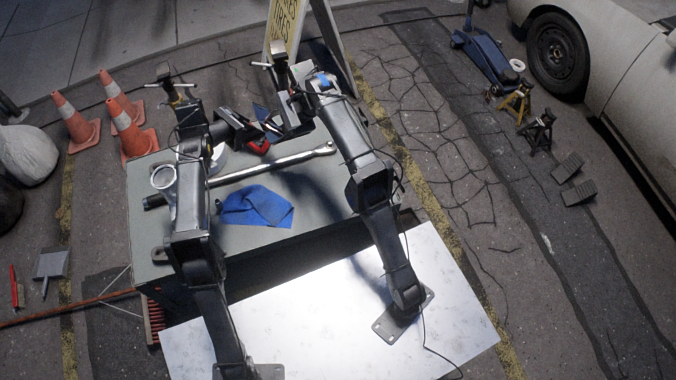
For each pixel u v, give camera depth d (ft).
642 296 5.412
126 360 5.003
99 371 4.864
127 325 5.308
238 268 3.865
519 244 6.066
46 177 6.698
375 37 9.031
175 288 3.731
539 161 7.009
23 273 5.667
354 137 2.464
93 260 5.880
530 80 8.330
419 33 9.171
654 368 4.744
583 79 6.881
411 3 10.012
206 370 2.834
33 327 5.145
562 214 6.364
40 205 6.473
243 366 2.392
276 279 5.221
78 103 8.053
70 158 7.114
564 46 7.023
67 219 6.304
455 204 6.492
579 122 7.640
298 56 8.614
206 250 2.079
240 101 7.830
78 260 5.866
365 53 8.669
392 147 7.151
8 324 5.026
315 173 3.659
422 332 3.019
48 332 5.122
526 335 5.232
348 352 2.940
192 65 8.554
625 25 5.268
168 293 3.699
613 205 6.454
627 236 6.075
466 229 6.233
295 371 2.855
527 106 7.505
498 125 7.494
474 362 5.064
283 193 3.541
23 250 5.919
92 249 5.992
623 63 5.555
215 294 2.231
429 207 6.457
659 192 5.771
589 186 6.236
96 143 7.255
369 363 2.890
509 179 6.774
